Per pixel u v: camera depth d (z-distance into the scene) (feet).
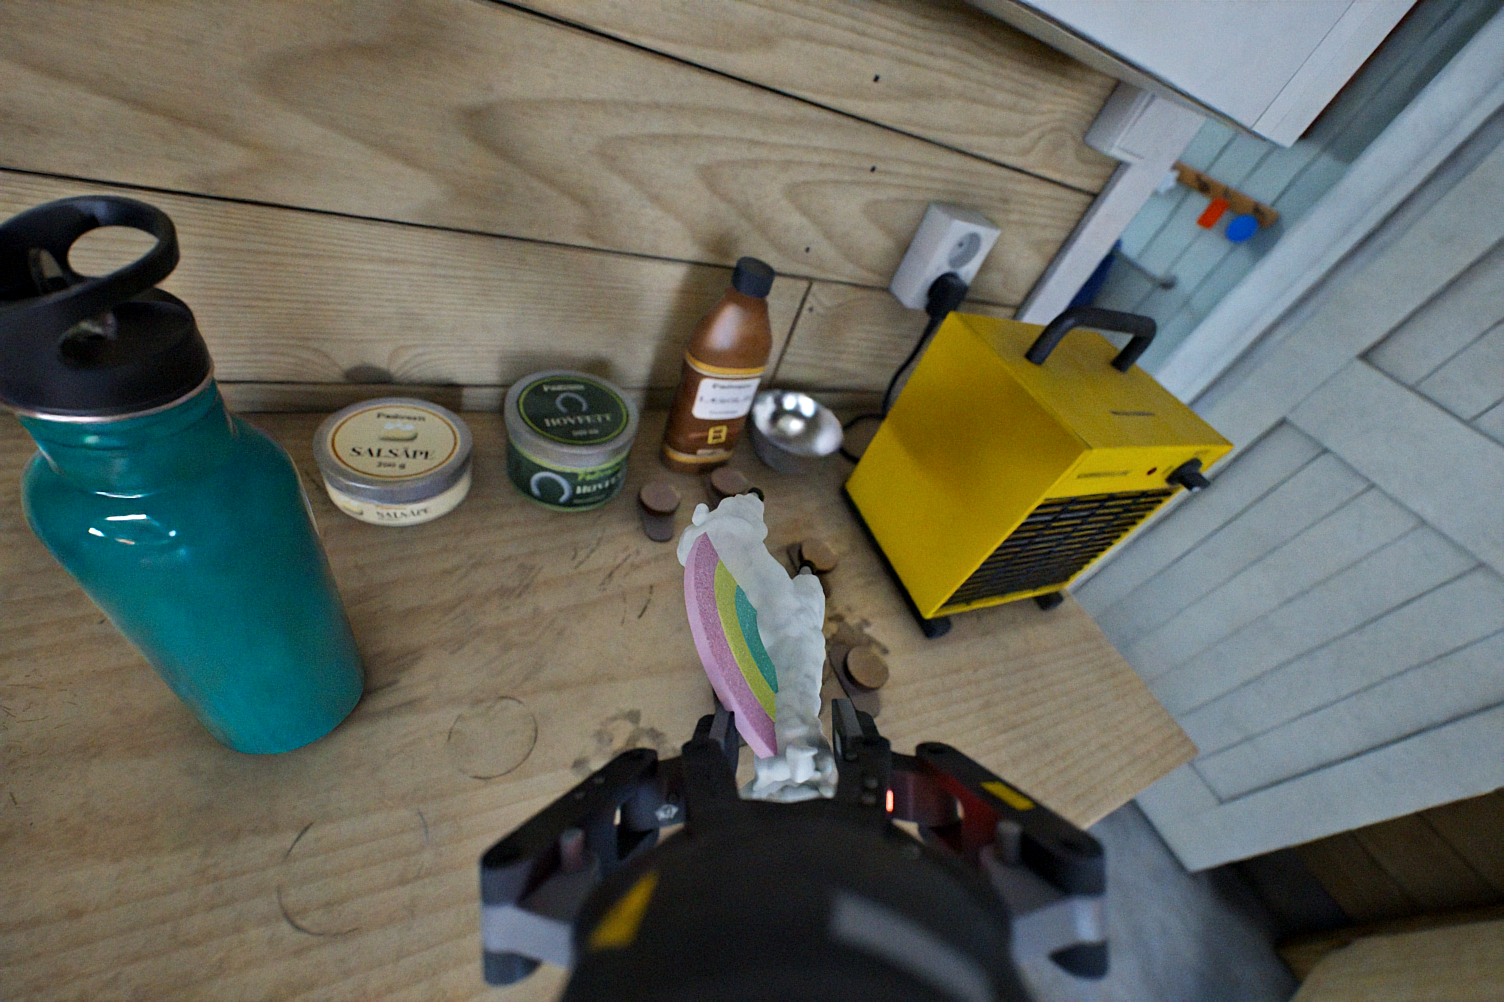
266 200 1.198
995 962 0.233
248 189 1.173
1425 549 3.400
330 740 1.073
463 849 1.028
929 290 1.995
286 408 1.541
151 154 1.080
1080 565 1.898
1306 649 3.922
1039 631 1.932
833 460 2.211
